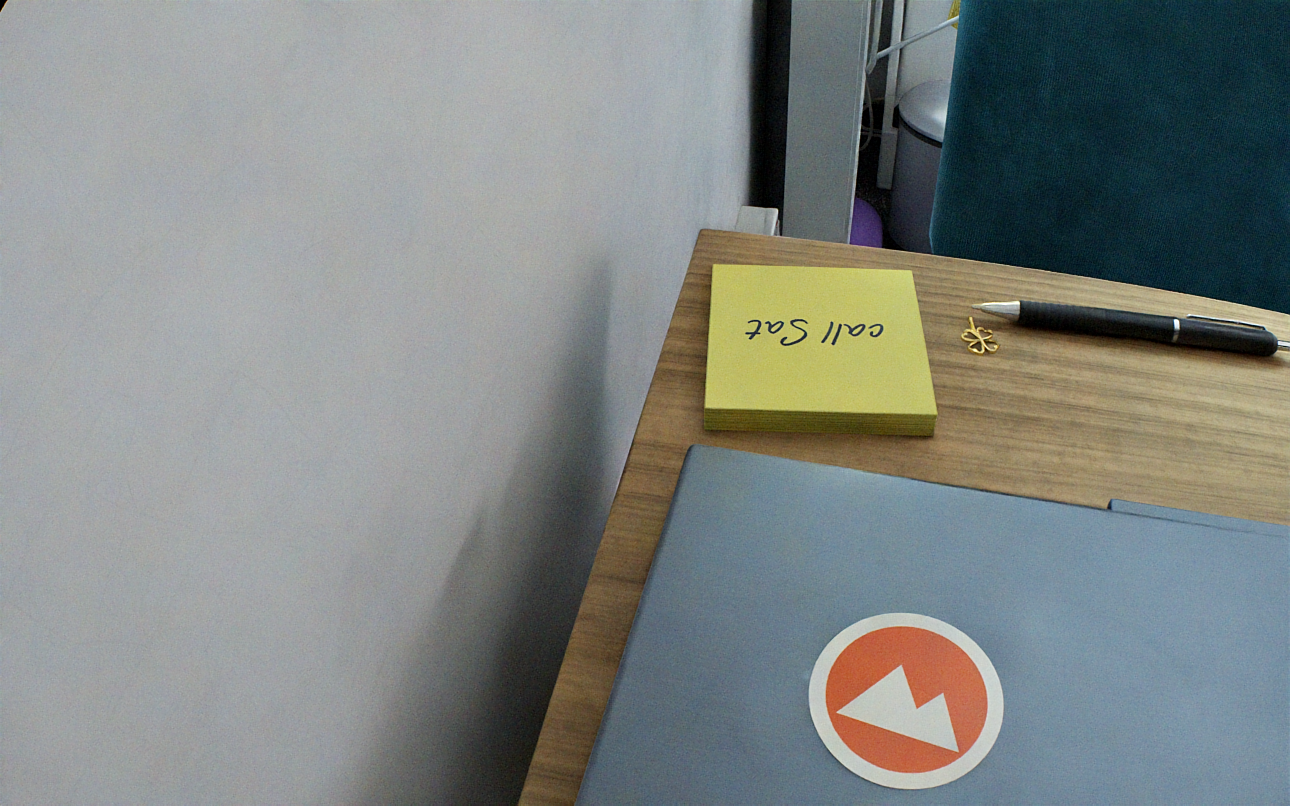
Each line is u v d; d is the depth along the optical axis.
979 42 0.538
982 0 0.521
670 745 0.217
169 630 0.148
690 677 0.229
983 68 0.546
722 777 0.211
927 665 0.228
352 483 0.213
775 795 0.207
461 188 0.251
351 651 0.220
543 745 0.242
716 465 0.276
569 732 0.244
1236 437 0.306
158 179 0.133
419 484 0.250
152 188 0.131
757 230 0.834
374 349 0.215
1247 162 0.519
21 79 0.096
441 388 0.257
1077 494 0.293
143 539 0.140
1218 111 0.507
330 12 0.172
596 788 0.210
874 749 0.213
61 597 0.120
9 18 0.087
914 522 0.259
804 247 0.386
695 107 0.575
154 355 0.139
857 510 0.263
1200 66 0.493
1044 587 0.242
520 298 0.311
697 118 0.587
